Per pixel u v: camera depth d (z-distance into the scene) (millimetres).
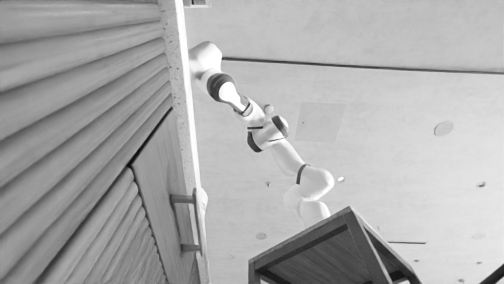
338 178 2956
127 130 218
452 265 4215
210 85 732
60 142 141
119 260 214
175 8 289
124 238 225
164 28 301
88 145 164
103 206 187
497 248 3917
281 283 726
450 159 2813
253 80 2217
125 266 226
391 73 2200
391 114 2450
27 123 120
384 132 2577
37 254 129
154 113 286
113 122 194
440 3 1506
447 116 2476
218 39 1600
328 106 2384
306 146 2667
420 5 1509
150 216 282
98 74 172
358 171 2899
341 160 2793
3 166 108
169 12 291
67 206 149
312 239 593
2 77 106
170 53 319
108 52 185
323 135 2584
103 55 180
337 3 1491
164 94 315
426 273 4374
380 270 438
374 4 1499
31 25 119
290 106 2378
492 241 3800
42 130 128
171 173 360
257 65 2137
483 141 2670
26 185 120
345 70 2176
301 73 2186
